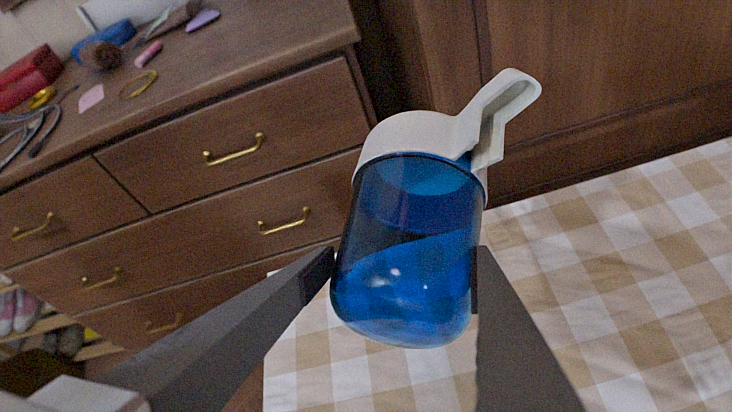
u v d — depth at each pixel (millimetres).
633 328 322
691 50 425
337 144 662
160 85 595
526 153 520
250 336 106
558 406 60
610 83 451
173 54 667
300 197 742
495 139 150
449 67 417
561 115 480
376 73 1106
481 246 144
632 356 309
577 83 447
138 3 849
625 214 390
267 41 567
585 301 351
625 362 308
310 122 624
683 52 426
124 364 84
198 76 567
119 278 858
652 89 463
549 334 344
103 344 1504
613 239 378
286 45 537
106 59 715
